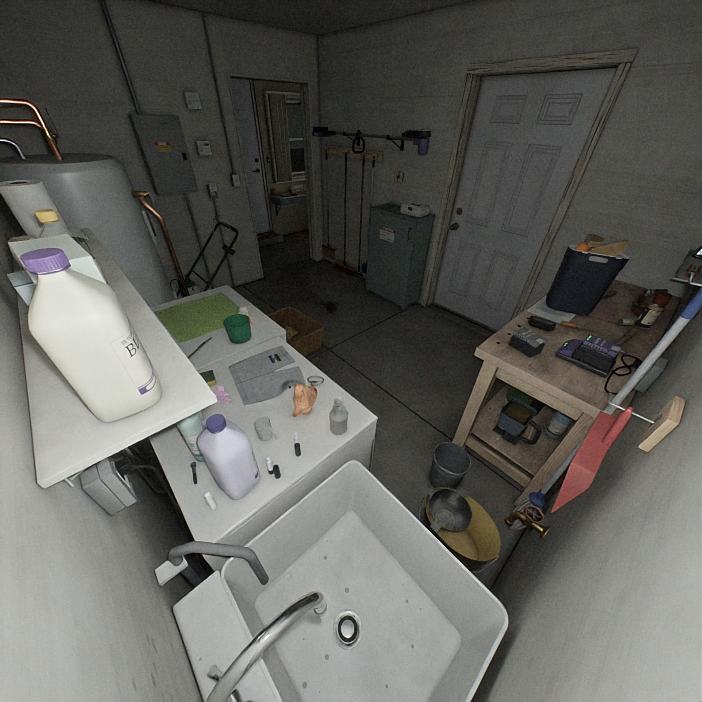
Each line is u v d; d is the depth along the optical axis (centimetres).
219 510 83.7
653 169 185.2
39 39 209.5
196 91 276.5
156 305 180.5
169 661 55.8
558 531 95.4
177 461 95.1
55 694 27.9
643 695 27.5
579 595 52.4
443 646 90.0
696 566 31.6
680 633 28.1
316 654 88.1
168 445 99.5
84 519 52.3
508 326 164.2
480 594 77.7
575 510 92.6
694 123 167.9
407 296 340.8
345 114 334.3
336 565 105.3
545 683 44.3
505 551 158.3
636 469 66.4
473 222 289.2
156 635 56.2
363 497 108.7
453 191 284.7
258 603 96.9
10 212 163.3
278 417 109.5
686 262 149.0
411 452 203.5
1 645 25.3
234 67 286.8
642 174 189.3
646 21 166.3
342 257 436.9
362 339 305.0
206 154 300.5
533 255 261.9
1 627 26.1
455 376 264.1
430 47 247.3
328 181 395.7
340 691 82.6
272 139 462.0
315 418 109.5
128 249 157.9
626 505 58.7
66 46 218.1
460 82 241.4
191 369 62.7
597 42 181.7
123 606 49.5
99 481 59.4
